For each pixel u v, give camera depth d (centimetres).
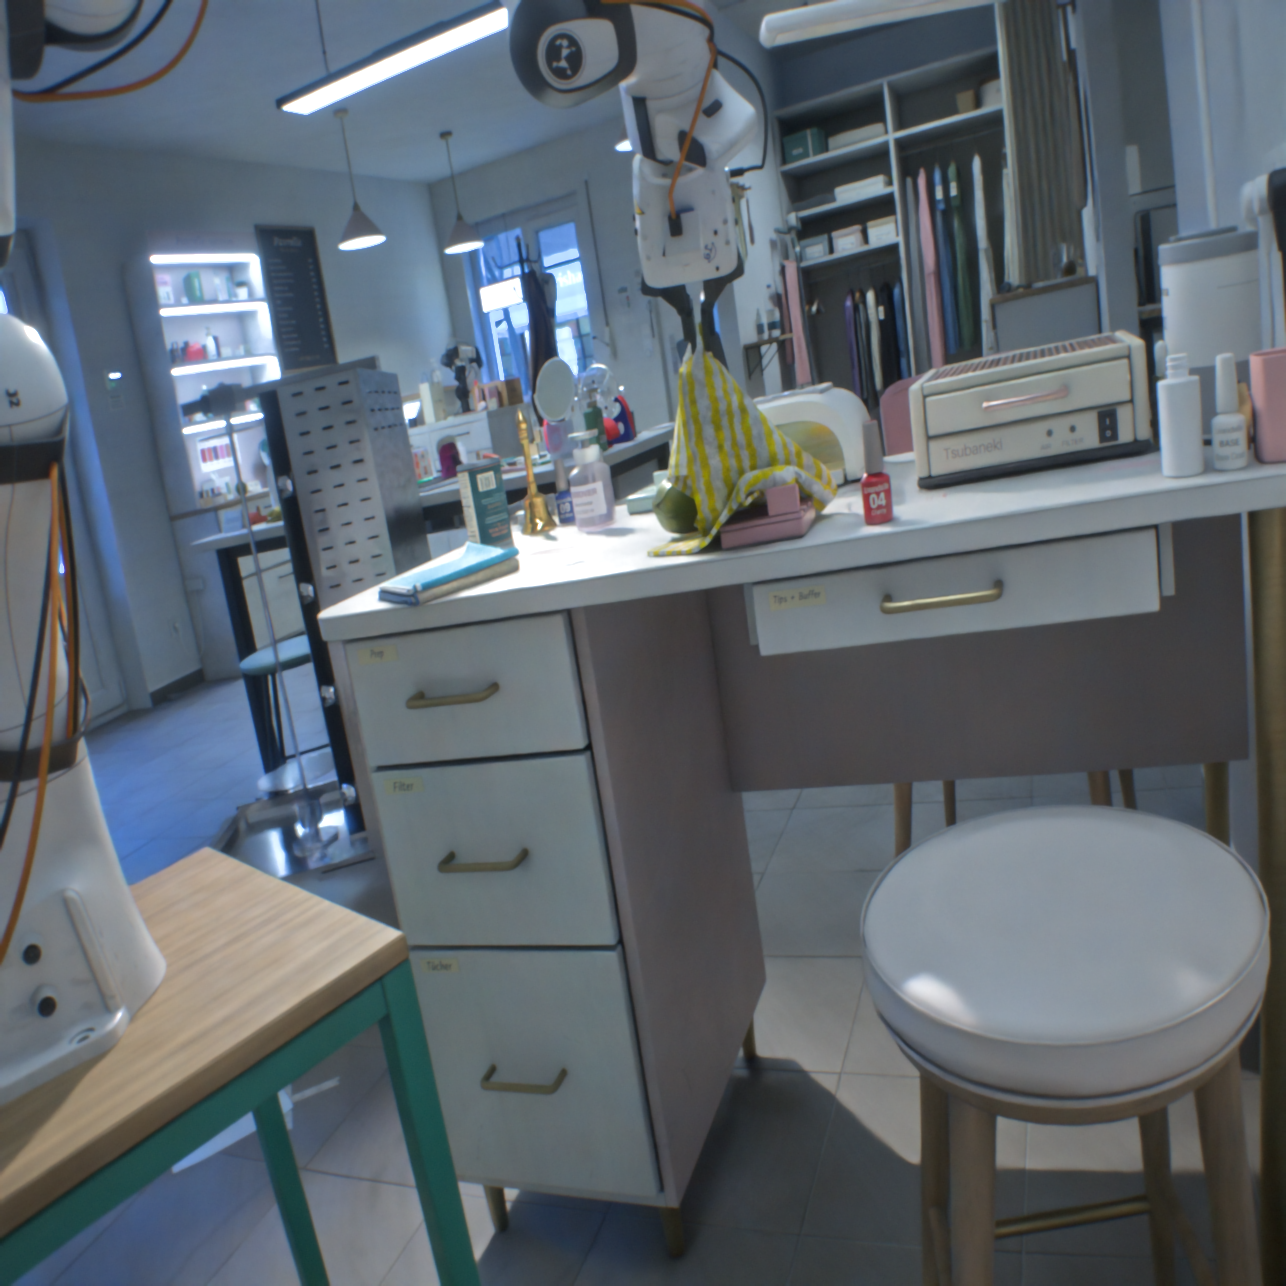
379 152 702.4
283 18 437.5
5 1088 58.5
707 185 92.8
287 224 669.7
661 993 124.8
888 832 227.7
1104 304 414.1
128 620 535.8
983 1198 73.6
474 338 853.1
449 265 846.3
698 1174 144.2
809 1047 164.9
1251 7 109.4
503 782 118.0
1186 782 218.2
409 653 118.6
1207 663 128.2
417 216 816.2
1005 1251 120.5
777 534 100.3
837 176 722.4
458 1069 130.6
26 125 474.4
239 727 456.1
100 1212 53.7
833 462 140.5
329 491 205.3
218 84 491.4
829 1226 130.5
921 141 689.3
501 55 567.6
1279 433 83.5
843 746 148.0
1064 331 451.3
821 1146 144.0
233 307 598.1
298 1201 98.6
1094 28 375.8
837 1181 137.3
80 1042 62.3
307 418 202.3
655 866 125.6
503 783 118.0
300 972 67.0
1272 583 87.8
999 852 87.6
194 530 557.1
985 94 640.3
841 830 233.6
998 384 103.5
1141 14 634.2
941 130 662.3
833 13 113.1
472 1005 127.3
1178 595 127.7
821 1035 167.1
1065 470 102.5
